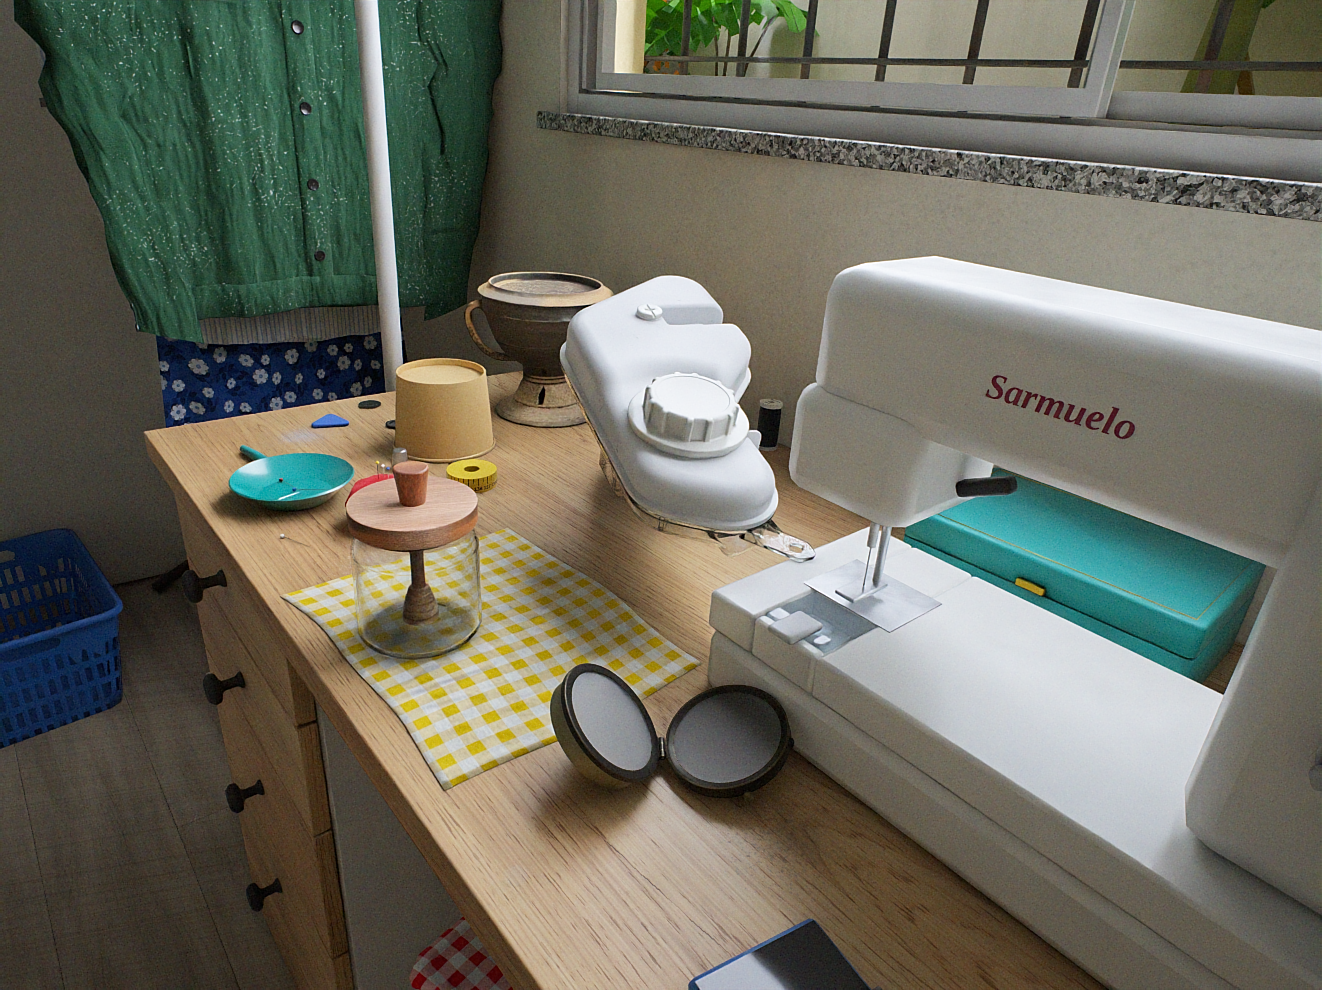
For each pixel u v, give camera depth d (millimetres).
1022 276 461
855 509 488
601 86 1160
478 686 565
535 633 625
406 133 1232
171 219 1088
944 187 790
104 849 1329
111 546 1953
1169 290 665
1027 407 396
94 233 1713
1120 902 374
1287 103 619
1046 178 697
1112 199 682
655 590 691
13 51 1541
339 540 734
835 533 806
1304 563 316
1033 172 704
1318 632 314
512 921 408
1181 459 350
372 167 1009
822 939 399
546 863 439
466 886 426
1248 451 331
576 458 933
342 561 702
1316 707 320
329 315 1382
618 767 466
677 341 715
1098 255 699
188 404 1361
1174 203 631
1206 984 354
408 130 1234
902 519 471
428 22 1193
